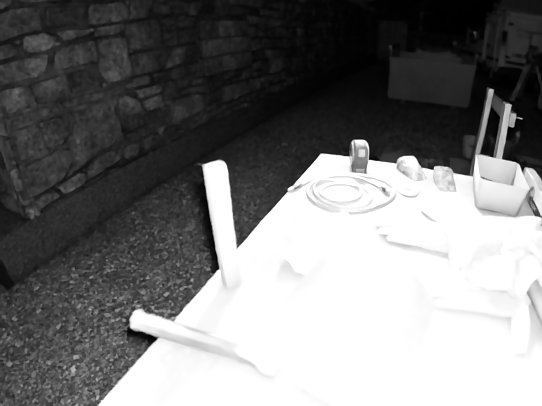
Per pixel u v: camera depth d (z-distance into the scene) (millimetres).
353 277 266
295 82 4863
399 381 234
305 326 265
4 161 1403
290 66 4625
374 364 241
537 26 5651
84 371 1068
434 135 3402
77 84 1684
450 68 4059
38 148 1547
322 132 3530
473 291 406
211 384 328
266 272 493
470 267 433
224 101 3177
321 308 244
